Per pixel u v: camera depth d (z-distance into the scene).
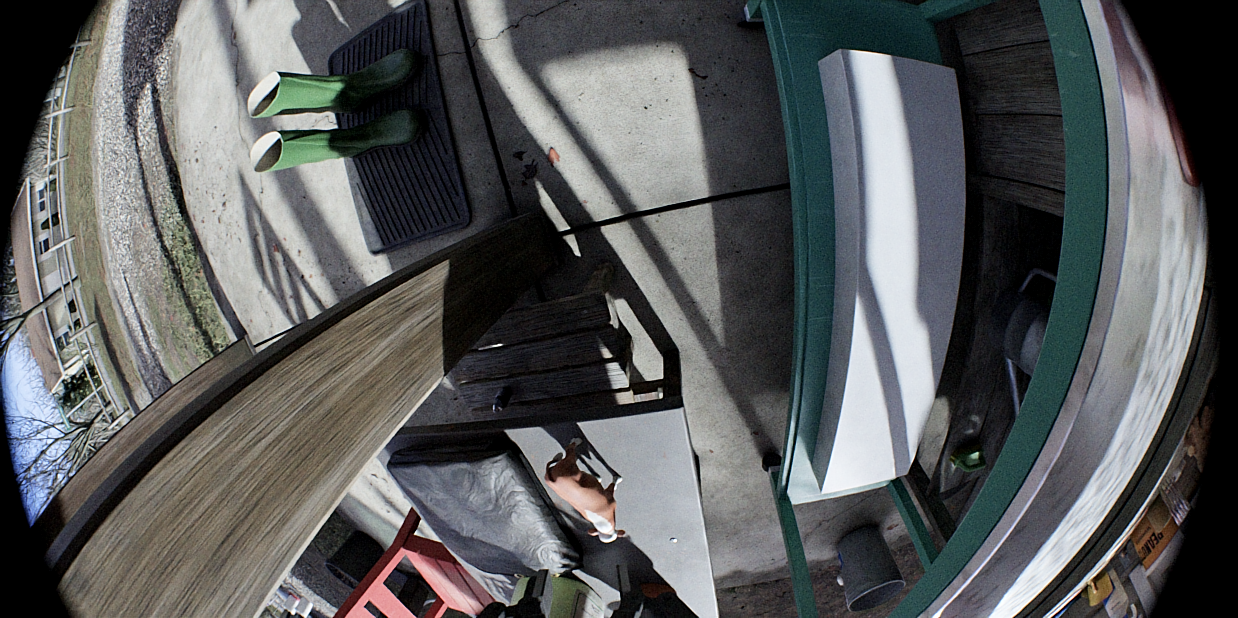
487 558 0.522
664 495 0.458
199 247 1.114
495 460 0.424
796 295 0.713
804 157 0.570
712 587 0.560
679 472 0.437
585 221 0.895
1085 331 0.087
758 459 1.143
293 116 0.818
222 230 1.048
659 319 0.980
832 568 1.416
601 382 0.740
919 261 0.516
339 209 0.952
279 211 0.977
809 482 0.887
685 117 0.757
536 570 0.514
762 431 1.093
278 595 6.585
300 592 4.254
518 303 1.013
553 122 0.797
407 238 0.964
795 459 0.856
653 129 0.780
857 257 0.540
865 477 0.736
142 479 0.082
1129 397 0.072
